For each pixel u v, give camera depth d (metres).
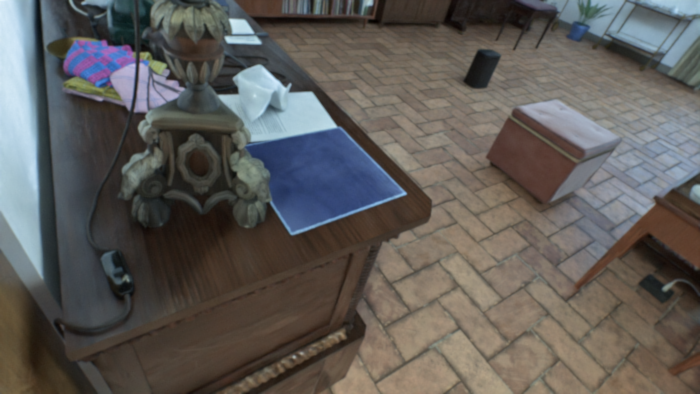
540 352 1.337
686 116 3.826
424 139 2.346
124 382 0.536
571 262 1.742
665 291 1.661
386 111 2.533
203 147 0.435
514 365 1.277
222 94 0.786
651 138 3.154
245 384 0.755
